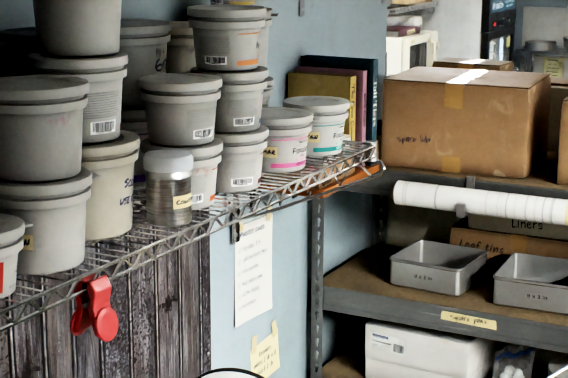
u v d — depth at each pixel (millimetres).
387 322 3058
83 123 1635
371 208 3433
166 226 1747
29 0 1916
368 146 2404
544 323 2763
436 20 6743
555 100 3106
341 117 2275
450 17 6699
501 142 2779
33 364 2026
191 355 2536
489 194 2705
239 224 2657
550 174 2831
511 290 2858
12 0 1877
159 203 1739
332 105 2252
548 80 2951
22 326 1986
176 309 2455
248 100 1941
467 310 2851
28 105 1443
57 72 1612
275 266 2880
